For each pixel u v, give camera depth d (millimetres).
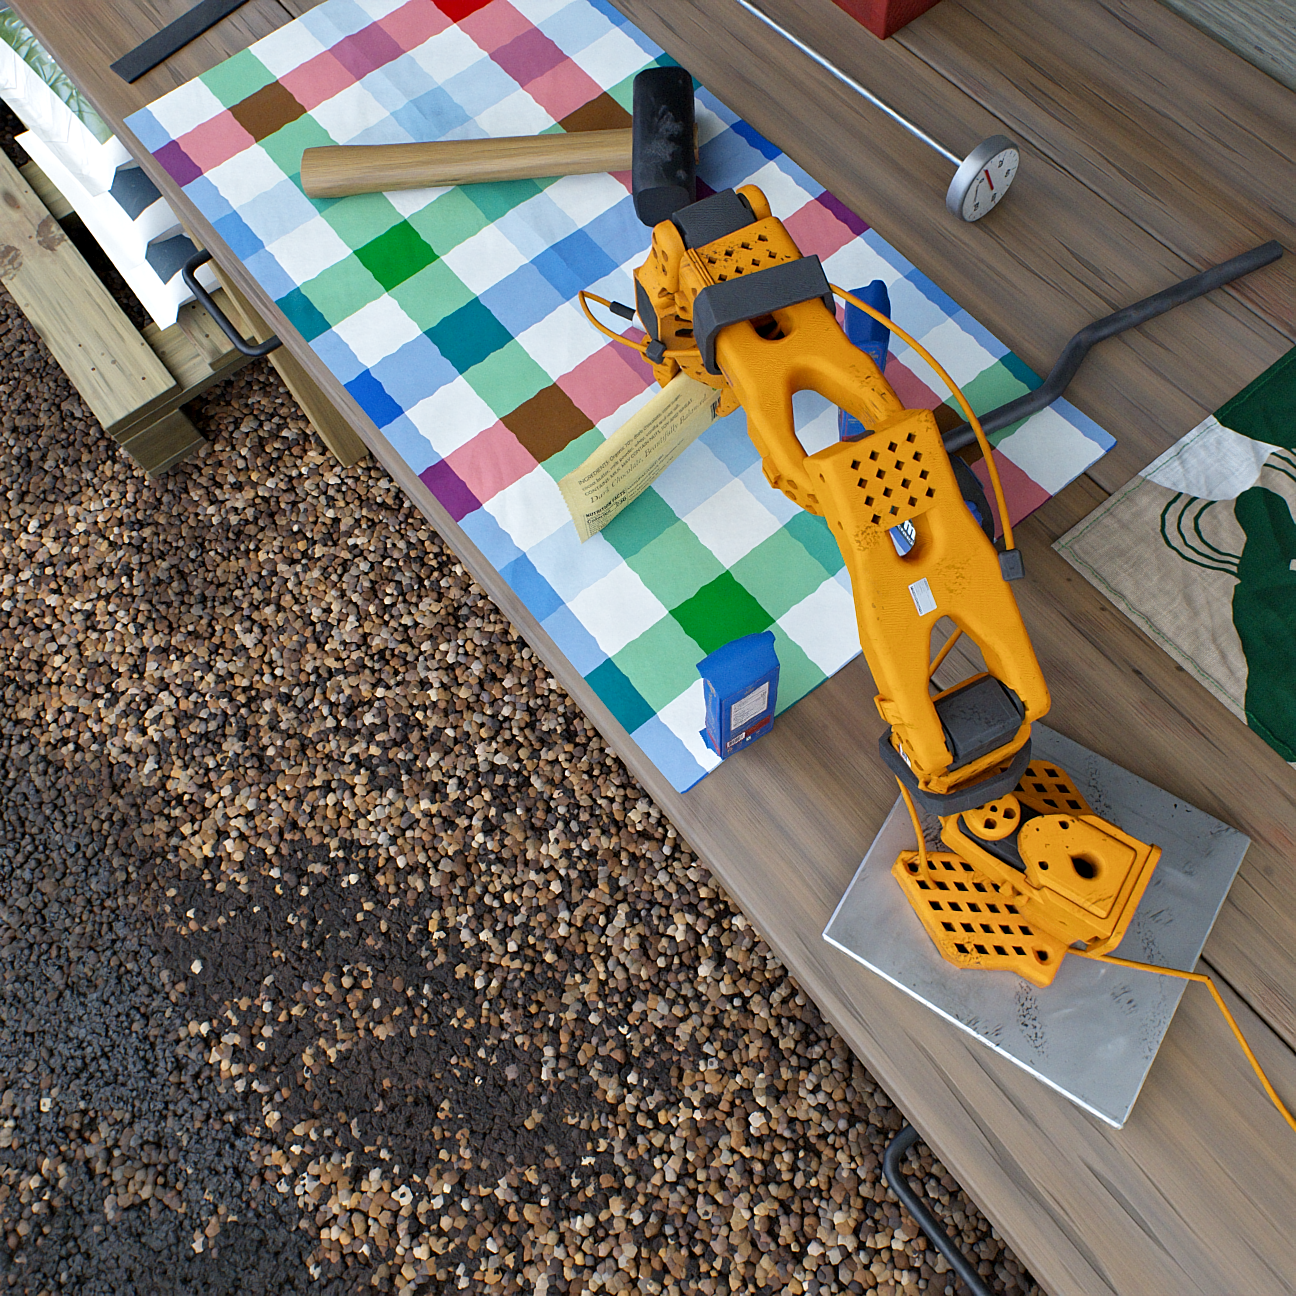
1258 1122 528
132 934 1470
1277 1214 513
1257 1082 535
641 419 632
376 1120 1362
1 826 1539
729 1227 1299
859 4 818
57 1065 1413
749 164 782
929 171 771
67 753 1578
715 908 1437
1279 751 596
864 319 586
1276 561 639
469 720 1562
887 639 448
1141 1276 507
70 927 1482
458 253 767
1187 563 642
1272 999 549
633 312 603
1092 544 650
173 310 1658
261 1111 1374
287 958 1451
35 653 1642
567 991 1410
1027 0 831
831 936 559
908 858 555
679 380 643
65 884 1503
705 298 482
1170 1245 511
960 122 787
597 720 628
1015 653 462
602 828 1493
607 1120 1347
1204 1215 515
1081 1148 528
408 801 1518
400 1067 1383
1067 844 499
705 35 836
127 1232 1331
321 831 1512
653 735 620
